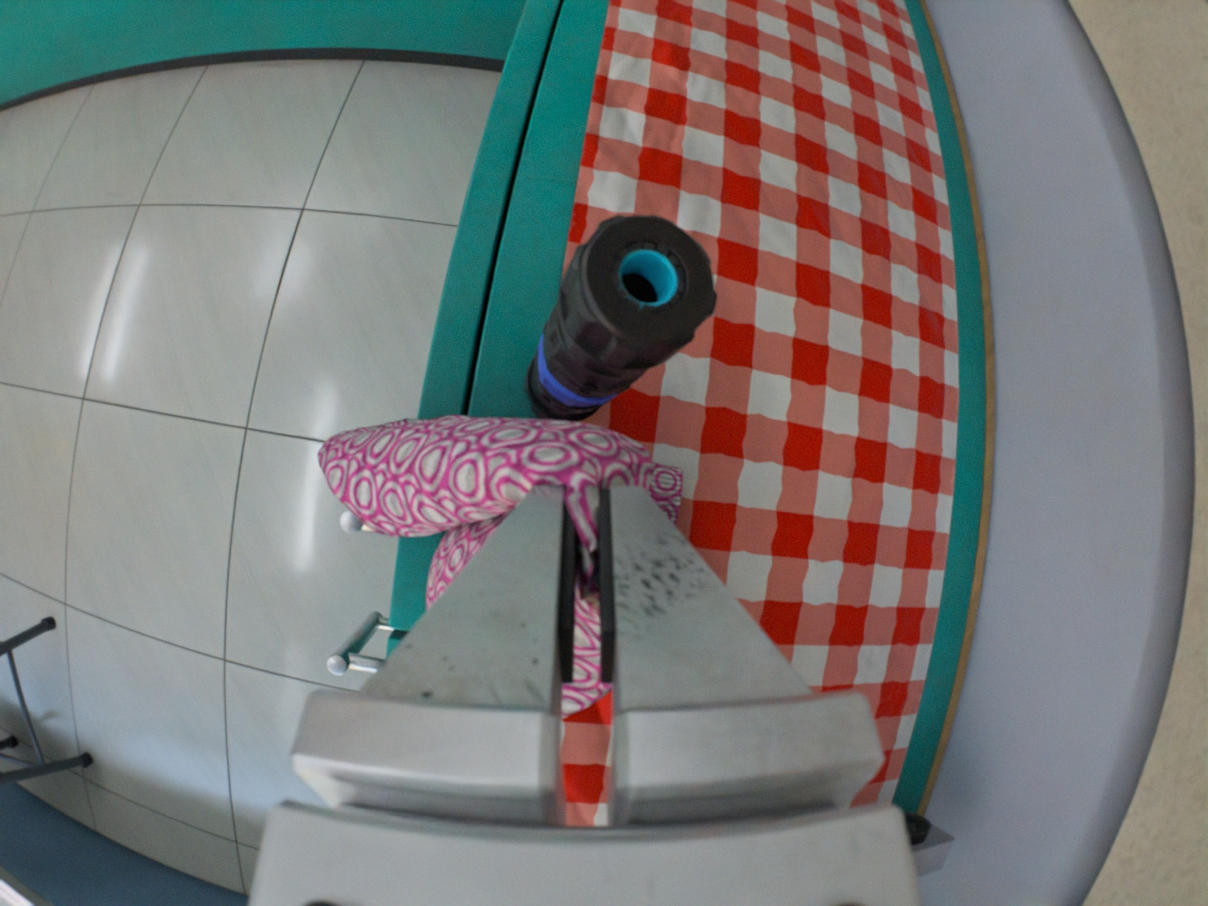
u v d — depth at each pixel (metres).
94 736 0.736
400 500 0.140
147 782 0.754
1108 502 0.190
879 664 0.247
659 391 0.235
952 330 0.270
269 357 0.874
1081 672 0.184
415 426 0.152
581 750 0.219
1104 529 0.190
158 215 0.838
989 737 0.231
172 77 0.846
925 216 0.273
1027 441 0.251
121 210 0.819
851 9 0.283
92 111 0.797
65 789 0.693
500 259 0.228
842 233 0.259
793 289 0.250
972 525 0.264
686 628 0.076
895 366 0.259
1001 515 0.264
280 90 0.897
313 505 0.874
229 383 0.857
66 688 0.732
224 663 0.821
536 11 0.244
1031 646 0.222
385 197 0.928
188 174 0.853
